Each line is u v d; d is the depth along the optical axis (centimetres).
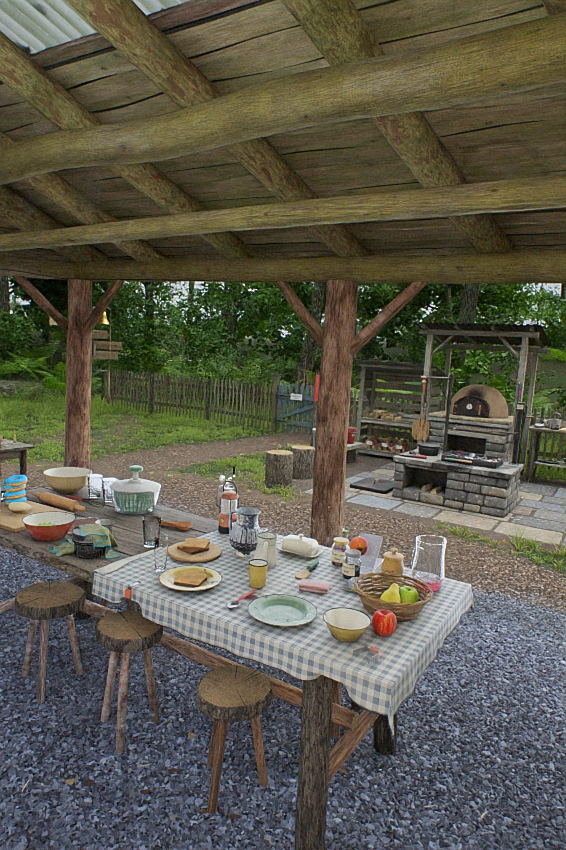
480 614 365.7
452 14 180.5
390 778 216.5
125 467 746.3
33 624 262.2
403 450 926.5
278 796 204.4
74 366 492.3
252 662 293.8
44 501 293.0
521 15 176.0
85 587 324.5
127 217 418.3
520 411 654.4
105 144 238.9
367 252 365.3
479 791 214.9
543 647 327.5
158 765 216.0
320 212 191.2
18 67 224.1
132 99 261.9
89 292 491.5
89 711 245.8
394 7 182.1
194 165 315.9
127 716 243.0
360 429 955.9
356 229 362.9
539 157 249.6
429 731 248.4
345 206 185.9
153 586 199.6
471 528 561.1
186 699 257.8
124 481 290.3
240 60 221.3
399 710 259.6
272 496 640.9
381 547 487.0
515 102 215.8
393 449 935.5
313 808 173.0
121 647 216.1
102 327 1889.9
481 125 233.5
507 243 313.7
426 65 165.5
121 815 191.9
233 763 219.1
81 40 228.0
